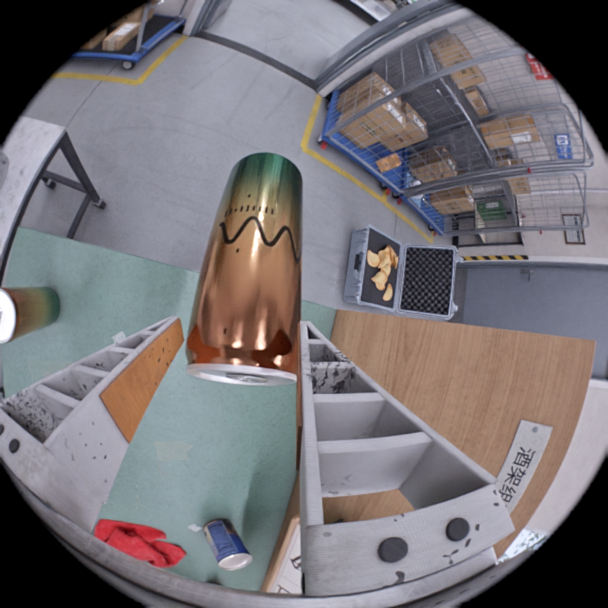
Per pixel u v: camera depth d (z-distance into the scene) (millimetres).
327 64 1289
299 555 287
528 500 125
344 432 58
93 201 693
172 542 310
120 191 827
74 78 448
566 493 678
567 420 129
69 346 242
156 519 300
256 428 425
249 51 1030
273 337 96
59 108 478
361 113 968
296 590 259
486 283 2223
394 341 376
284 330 101
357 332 449
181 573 304
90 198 623
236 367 87
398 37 697
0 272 223
